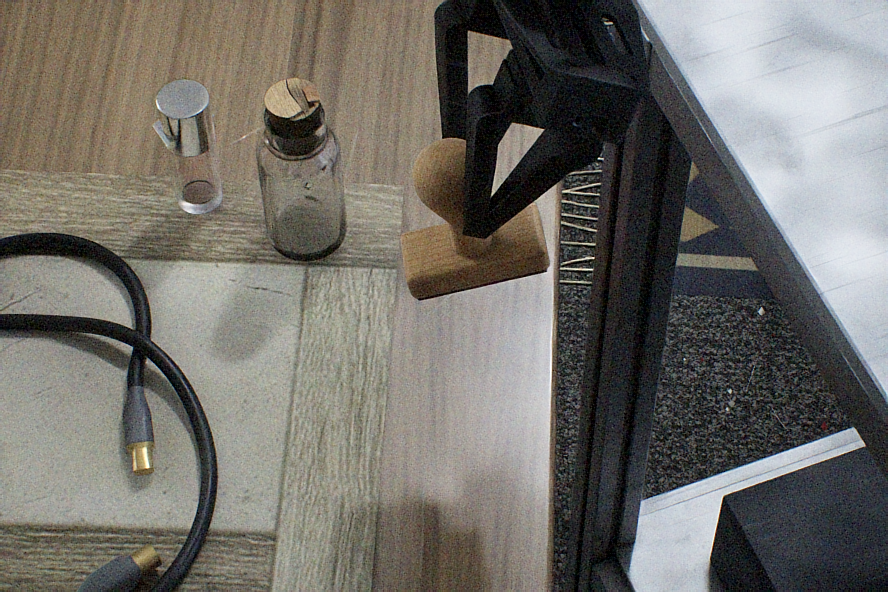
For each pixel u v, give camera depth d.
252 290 1.012
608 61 0.740
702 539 1.597
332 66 1.101
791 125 1.044
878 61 1.069
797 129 1.042
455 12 0.821
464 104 0.836
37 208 1.042
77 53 1.106
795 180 1.023
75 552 0.926
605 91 0.729
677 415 1.844
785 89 1.058
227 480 0.947
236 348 0.991
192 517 0.936
